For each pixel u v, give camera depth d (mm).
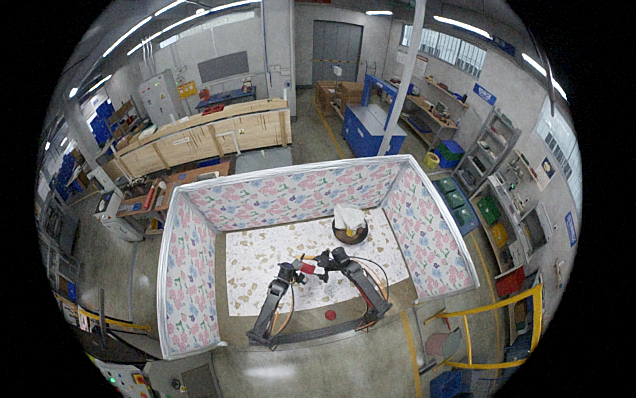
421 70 3071
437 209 782
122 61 1780
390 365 1034
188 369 615
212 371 877
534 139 766
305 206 1184
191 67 2360
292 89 2967
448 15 1265
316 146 3072
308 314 911
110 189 1257
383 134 2111
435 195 763
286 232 1265
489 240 1822
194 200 894
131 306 1115
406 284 1000
